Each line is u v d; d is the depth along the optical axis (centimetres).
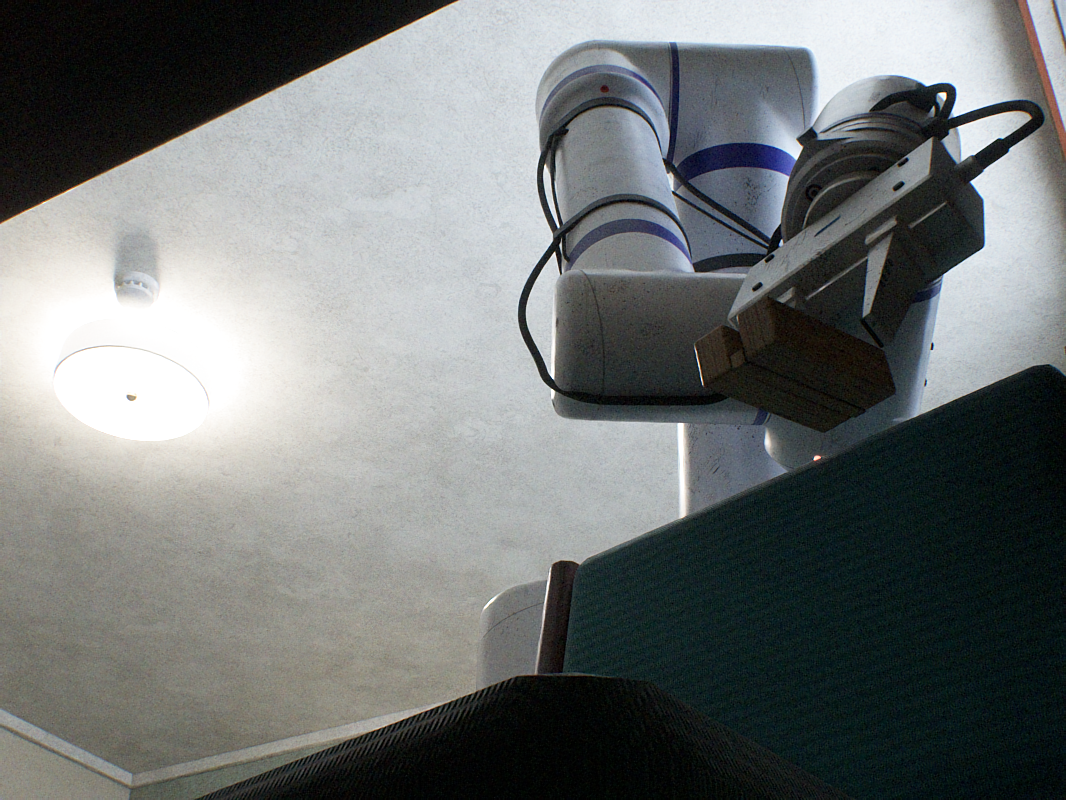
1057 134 265.3
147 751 557.7
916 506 74.3
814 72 132.2
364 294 325.9
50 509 406.8
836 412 55.5
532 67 269.9
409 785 21.5
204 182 296.7
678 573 84.7
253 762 550.6
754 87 131.5
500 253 313.6
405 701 514.3
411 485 393.3
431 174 293.8
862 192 68.9
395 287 323.7
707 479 120.4
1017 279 318.2
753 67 132.1
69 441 377.8
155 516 409.2
